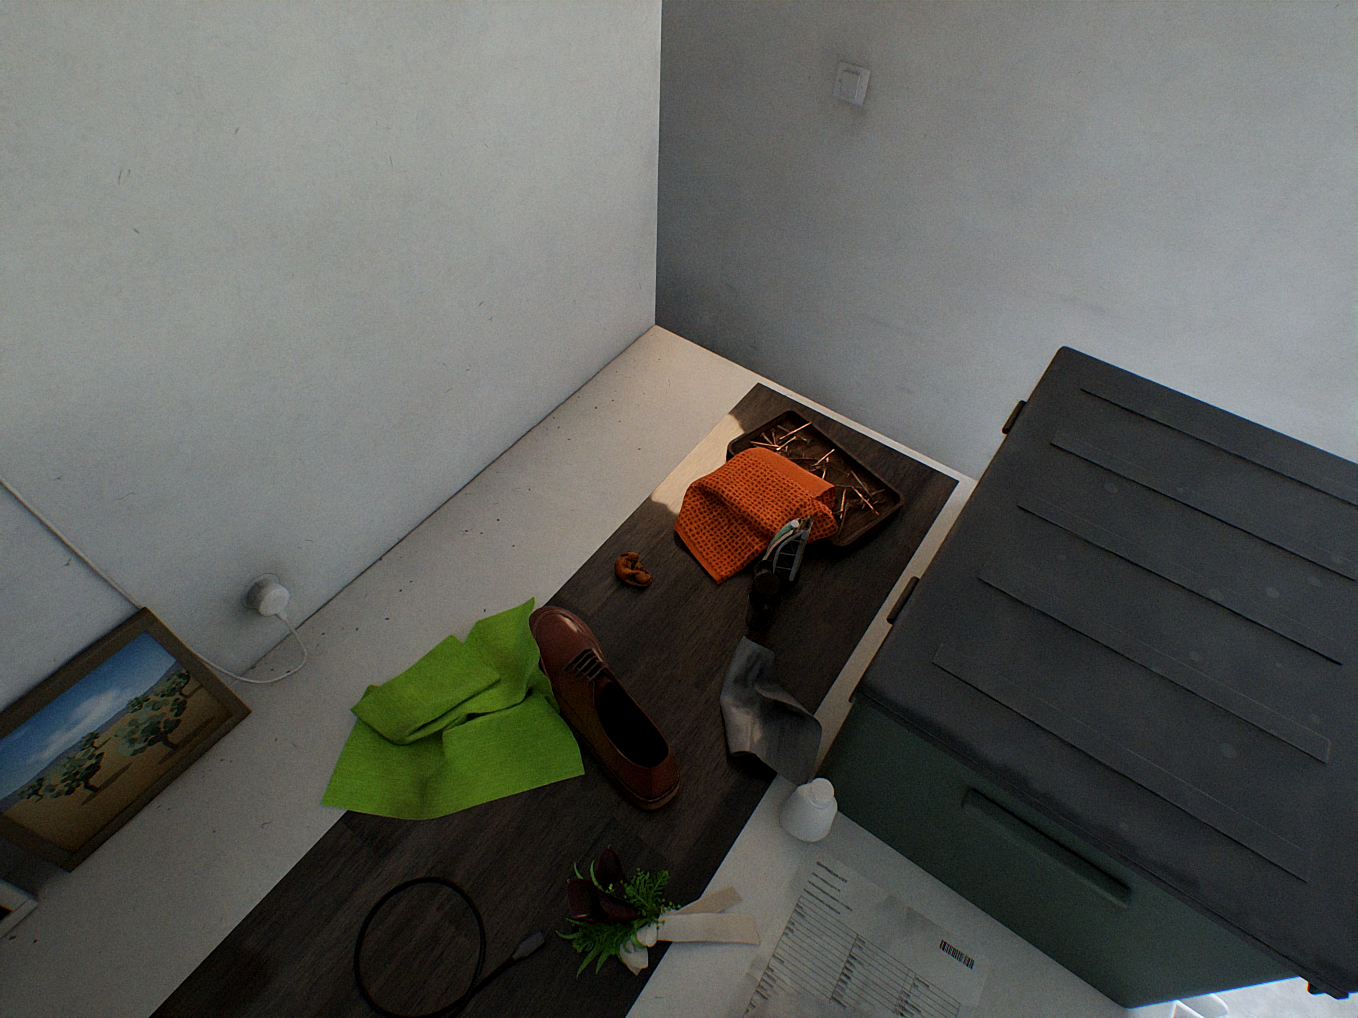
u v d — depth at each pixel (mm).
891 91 1842
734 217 2359
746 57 2007
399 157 786
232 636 914
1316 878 562
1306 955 533
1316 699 652
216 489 795
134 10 544
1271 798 598
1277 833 581
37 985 745
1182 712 641
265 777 877
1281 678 664
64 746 759
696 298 2680
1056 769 607
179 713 848
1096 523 766
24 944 766
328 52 673
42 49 512
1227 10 1398
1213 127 1518
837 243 2200
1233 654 677
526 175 952
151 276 640
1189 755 618
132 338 651
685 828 855
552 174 991
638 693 955
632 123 1078
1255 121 1474
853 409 2571
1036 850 631
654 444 1224
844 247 2194
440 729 917
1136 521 769
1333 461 831
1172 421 860
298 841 835
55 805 772
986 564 728
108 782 809
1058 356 930
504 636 998
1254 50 1411
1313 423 1752
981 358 2158
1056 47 1589
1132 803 592
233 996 744
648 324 1403
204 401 736
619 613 1026
